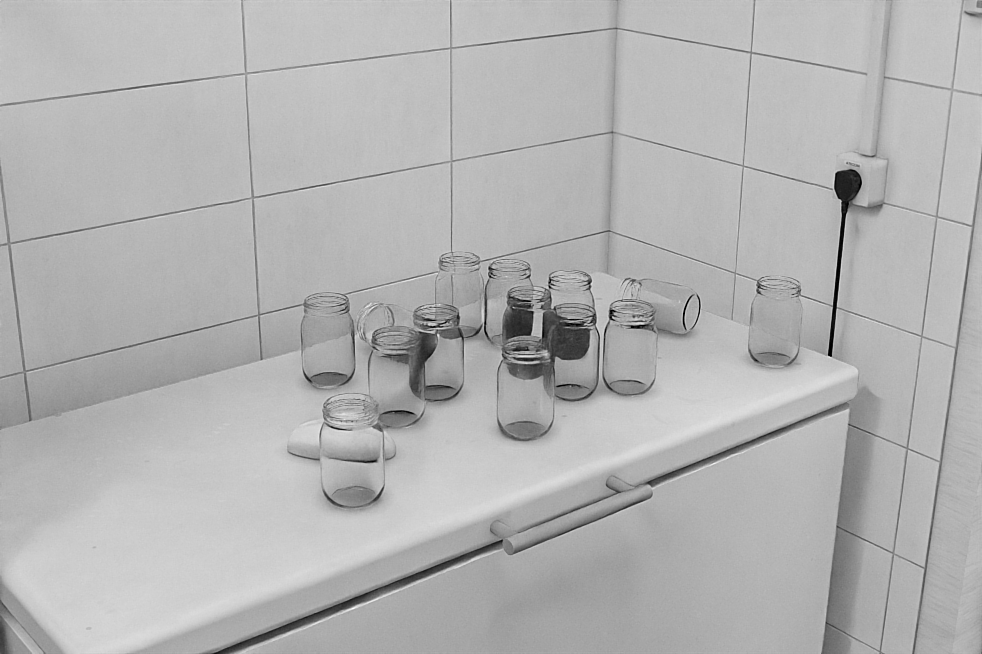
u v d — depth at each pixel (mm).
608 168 2682
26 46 1896
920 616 2334
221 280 2203
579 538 1849
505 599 1790
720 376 2116
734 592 2120
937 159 2103
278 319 2294
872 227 2228
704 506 2006
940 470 2235
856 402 2333
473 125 2439
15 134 1922
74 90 1958
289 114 2195
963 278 2113
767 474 2085
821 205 2300
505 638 1812
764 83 2339
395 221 2390
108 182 2032
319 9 2174
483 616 1772
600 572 1898
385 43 2272
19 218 1961
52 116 1949
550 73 2518
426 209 2426
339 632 1621
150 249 2107
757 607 2173
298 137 2218
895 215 2187
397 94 2316
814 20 2227
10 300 1987
